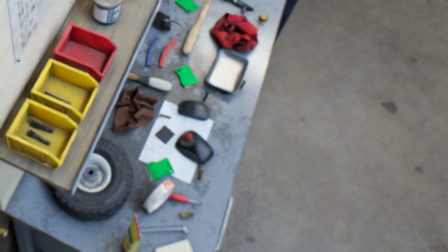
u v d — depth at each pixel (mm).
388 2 3132
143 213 1610
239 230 2388
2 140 1299
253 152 2607
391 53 2919
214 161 1700
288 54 2941
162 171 1678
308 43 2980
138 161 1710
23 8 1161
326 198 2459
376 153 2580
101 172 1644
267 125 2690
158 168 1683
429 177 2499
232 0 2081
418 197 2446
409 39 2970
